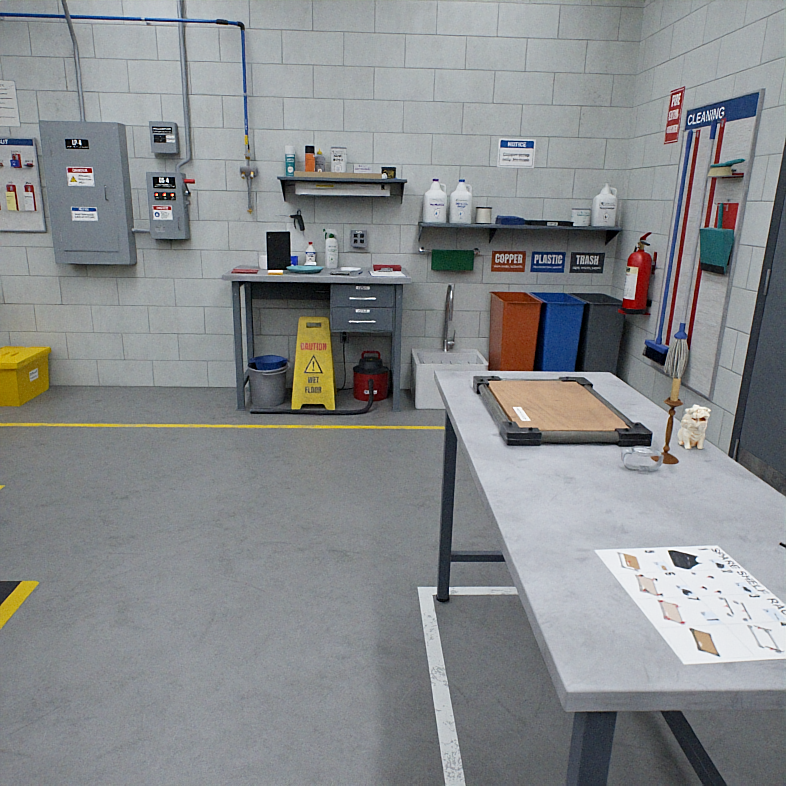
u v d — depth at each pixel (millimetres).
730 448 3284
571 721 1853
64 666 2024
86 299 4756
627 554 1077
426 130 4515
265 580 2498
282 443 3881
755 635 881
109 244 4505
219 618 2269
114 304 4774
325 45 4340
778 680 800
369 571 2574
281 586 2462
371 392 4536
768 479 2975
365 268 4694
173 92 4387
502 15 4329
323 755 1722
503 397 1819
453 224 4449
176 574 2525
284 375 4584
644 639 869
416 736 1790
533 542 1110
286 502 3137
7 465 3486
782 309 2889
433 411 4525
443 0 4290
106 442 3836
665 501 1274
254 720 1832
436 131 4519
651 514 1219
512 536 1128
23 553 2647
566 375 2180
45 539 2756
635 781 1666
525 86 4458
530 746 1765
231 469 3498
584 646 853
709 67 3518
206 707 1875
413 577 2540
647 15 4295
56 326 4804
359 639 2177
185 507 3064
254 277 4166
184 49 4315
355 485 3338
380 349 4946
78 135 4300
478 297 4860
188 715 1844
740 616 921
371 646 2144
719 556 1077
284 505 3106
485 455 1483
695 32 3670
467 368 4493
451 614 2319
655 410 1832
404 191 4625
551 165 4612
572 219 4608
